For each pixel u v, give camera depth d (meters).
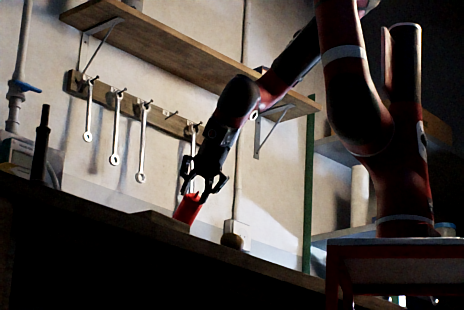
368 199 3.698
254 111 2.783
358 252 2.359
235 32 3.649
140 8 3.153
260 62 3.718
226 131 2.729
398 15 4.458
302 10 3.962
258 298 2.580
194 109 3.421
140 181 3.102
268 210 3.593
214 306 2.916
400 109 2.616
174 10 3.443
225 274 2.512
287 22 3.879
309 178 3.752
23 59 2.830
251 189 3.550
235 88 2.733
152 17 3.361
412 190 2.520
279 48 3.813
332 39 2.516
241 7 3.700
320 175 3.845
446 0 4.786
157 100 3.305
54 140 2.973
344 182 3.944
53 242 2.383
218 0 3.616
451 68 4.700
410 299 4.112
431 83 4.548
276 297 2.630
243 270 2.527
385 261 2.483
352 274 2.612
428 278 2.609
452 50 4.739
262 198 3.582
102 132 3.111
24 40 2.847
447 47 4.711
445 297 4.299
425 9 4.634
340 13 2.538
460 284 2.648
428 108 4.490
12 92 2.780
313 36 2.786
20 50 2.835
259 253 3.516
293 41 2.827
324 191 3.844
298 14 3.938
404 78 2.642
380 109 2.485
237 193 3.467
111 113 3.152
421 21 4.588
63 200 2.155
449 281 2.626
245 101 2.732
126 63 3.238
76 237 2.204
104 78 3.159
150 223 2.320
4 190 2.054
